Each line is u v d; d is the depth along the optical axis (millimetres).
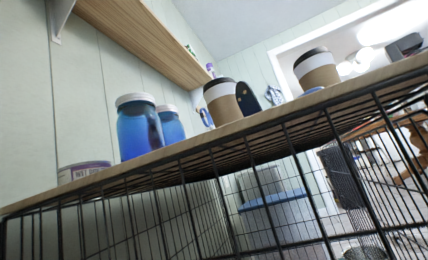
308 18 2372
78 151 480
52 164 419
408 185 2348
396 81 162
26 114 407
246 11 2016
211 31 2149
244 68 2571
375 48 3663
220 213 1070
